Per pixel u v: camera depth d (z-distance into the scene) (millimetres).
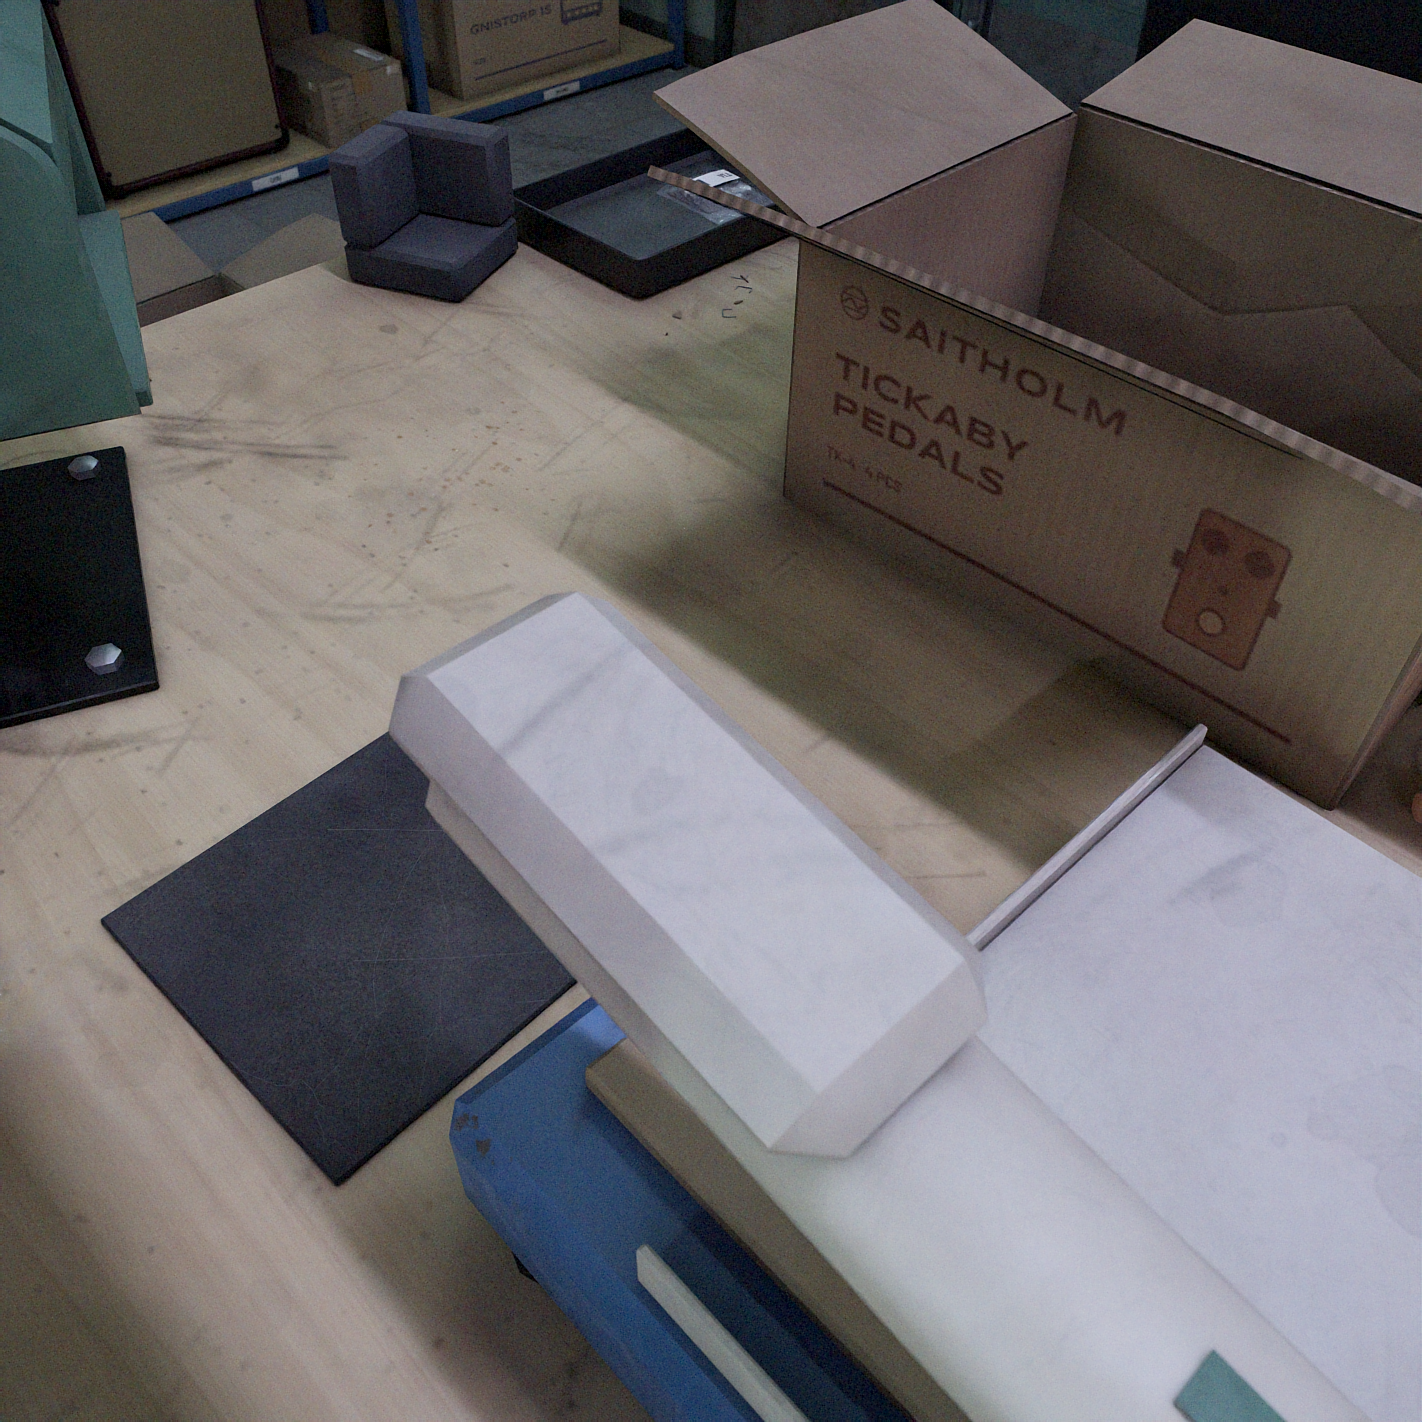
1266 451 465
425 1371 367
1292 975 384
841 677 576
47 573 611
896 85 650
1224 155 641
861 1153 233
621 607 608
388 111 3071
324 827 507
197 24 2705
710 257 843
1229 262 666
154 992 455
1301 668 500
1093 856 415
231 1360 368
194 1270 386
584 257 835
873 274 554
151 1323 375
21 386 457
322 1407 360
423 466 688
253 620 598
